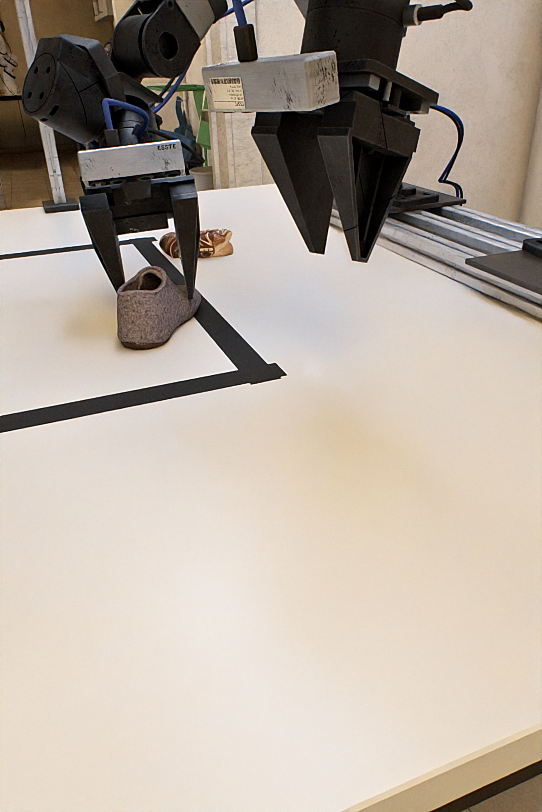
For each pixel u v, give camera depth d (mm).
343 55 376
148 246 904
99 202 586
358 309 656
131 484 396
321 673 271
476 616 296
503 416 456
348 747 242
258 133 416
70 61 570
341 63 363
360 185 416
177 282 754
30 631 296
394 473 398
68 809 225
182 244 605
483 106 1657
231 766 237
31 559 339
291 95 341
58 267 824
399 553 334
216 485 392
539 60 1654
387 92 366
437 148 1666
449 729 247
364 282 733
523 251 695
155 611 304
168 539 349
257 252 860
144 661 279
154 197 612
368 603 304
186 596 312
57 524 364
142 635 292
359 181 414
